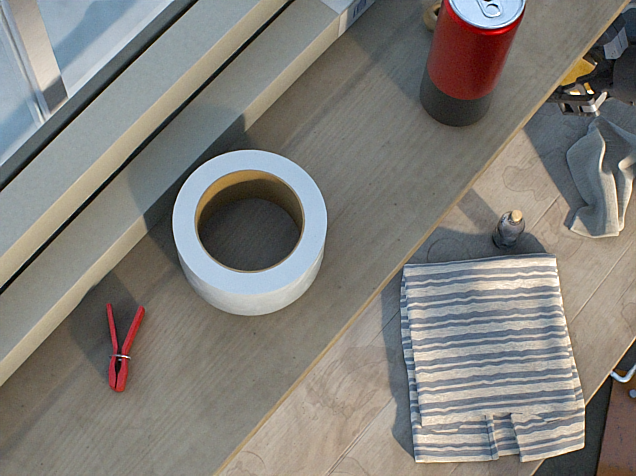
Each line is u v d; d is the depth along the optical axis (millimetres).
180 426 802
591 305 1676
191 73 829
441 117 877
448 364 1628
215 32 834
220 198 846
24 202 782
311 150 881
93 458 792
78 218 817
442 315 1653
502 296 1666
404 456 1589
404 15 927
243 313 829
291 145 882
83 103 835
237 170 819
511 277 1676
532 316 1657
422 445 1586
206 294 817
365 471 1580
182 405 808
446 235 1709
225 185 831
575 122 1783
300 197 813
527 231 1715
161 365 818
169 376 815
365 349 1643
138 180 829
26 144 821
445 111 866
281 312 835
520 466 1588
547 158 1759
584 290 1684
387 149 884
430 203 869
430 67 838
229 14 839
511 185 1741
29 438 795
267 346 825
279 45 872
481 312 1655
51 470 788
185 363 819
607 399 2495
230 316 832
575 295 1681
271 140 883
